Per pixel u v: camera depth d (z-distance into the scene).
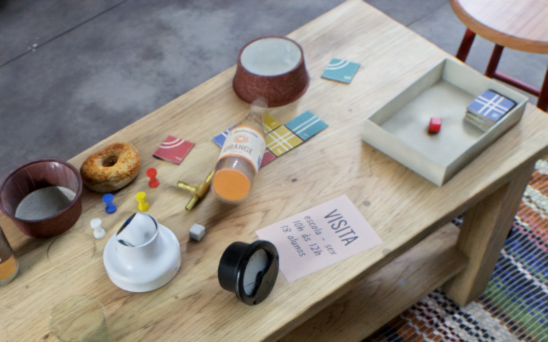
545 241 1.498
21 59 2.041
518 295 1.438
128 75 1.948
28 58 2.040
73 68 1.992
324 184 1.088
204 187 1.096
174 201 1.106
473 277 1.357
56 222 1.069
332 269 1.004
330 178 1.093
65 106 1.912
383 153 1.107
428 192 1.056
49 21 2.121
